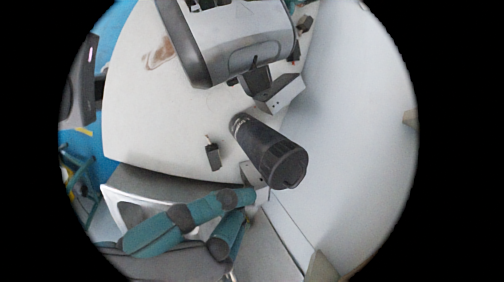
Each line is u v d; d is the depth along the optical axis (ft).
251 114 1.035
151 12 0.468
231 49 0.304
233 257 0.173
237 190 0.251
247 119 0.799
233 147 1.098
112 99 0.612
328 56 0.761
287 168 0.443
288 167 0.443
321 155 0.741
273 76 0.966
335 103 0.700
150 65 0.648
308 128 0.898
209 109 0.913
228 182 1.235
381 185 0.322
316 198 0.677
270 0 0.252
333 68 0.721
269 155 0.468
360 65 0.501
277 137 0.529
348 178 0.521
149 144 0.846
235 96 0.937
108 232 1.831
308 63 0.978
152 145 0.858
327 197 0.607
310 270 0.338
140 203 0.712
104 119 0.628
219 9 0.236
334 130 0.684
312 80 0.921
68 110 0.373
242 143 0.696
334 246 0.410
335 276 0.243
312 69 0.928
